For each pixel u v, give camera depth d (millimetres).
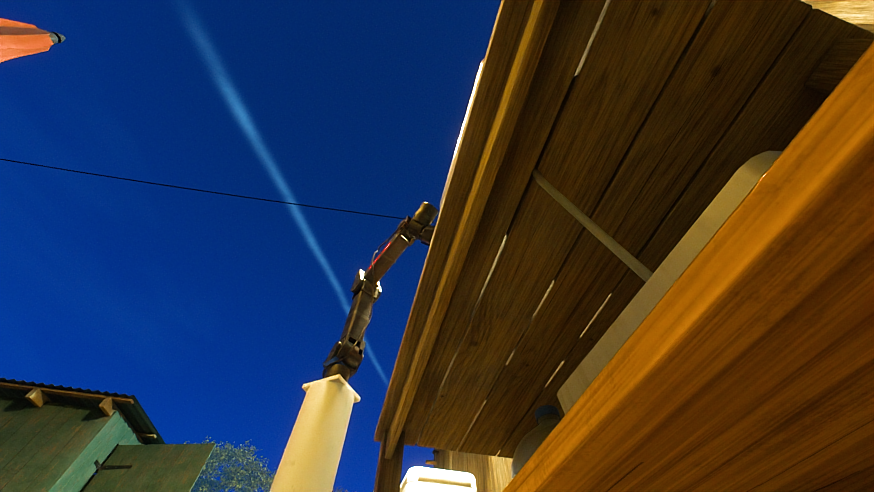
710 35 440
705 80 469
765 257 108
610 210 579
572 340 760
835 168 94
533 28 367
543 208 575
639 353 147
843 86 96
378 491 818
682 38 441
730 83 472
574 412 183
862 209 99
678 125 502
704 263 126
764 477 197
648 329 146
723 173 546
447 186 569
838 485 205
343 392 794
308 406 750
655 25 433
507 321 723
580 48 445
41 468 2857
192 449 3410
